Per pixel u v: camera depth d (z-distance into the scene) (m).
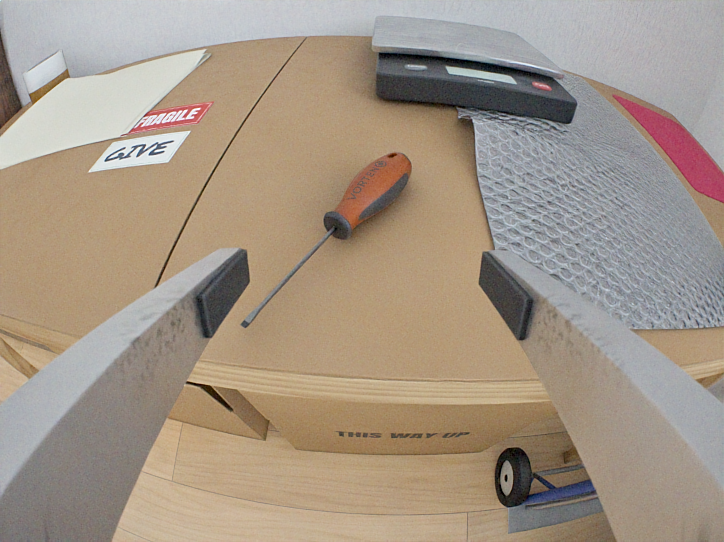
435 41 0.323
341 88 0.331
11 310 0.157
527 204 0.228
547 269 0.193
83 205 0.221
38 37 0.378
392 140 0.268
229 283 0.085
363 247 0.198
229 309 0.085
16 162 0.285
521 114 0.299
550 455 0.769
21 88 0.468
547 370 0.062
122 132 0.287
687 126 0.506
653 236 0.220
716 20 0.260
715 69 0.358
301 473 0.750
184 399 0.541
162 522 0.623
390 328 0.167
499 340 0.164
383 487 0.736
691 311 0.175
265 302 0.159
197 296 0.069
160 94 0.343
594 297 0.181
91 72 0.501
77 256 0.188
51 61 0.363
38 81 0.363
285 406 0.434
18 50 0.377
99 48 0.460
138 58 0.502
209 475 0.723
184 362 0.063
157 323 0.053
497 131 0.290
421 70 0.291
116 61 0.496
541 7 0.413
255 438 0.782
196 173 0.239
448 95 0.293
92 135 0.295
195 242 0.197
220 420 0.663
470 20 0.461
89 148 0.278
